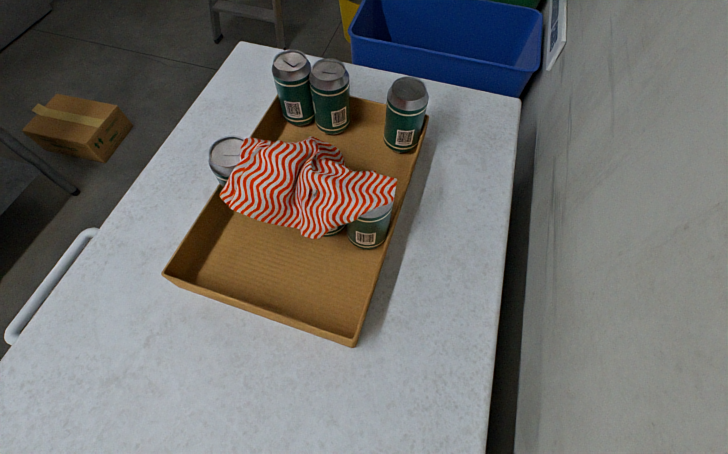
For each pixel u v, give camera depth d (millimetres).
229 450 415
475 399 446
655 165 378
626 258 386
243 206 455
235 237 546
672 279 314
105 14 2238
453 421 434
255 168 450
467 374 460
